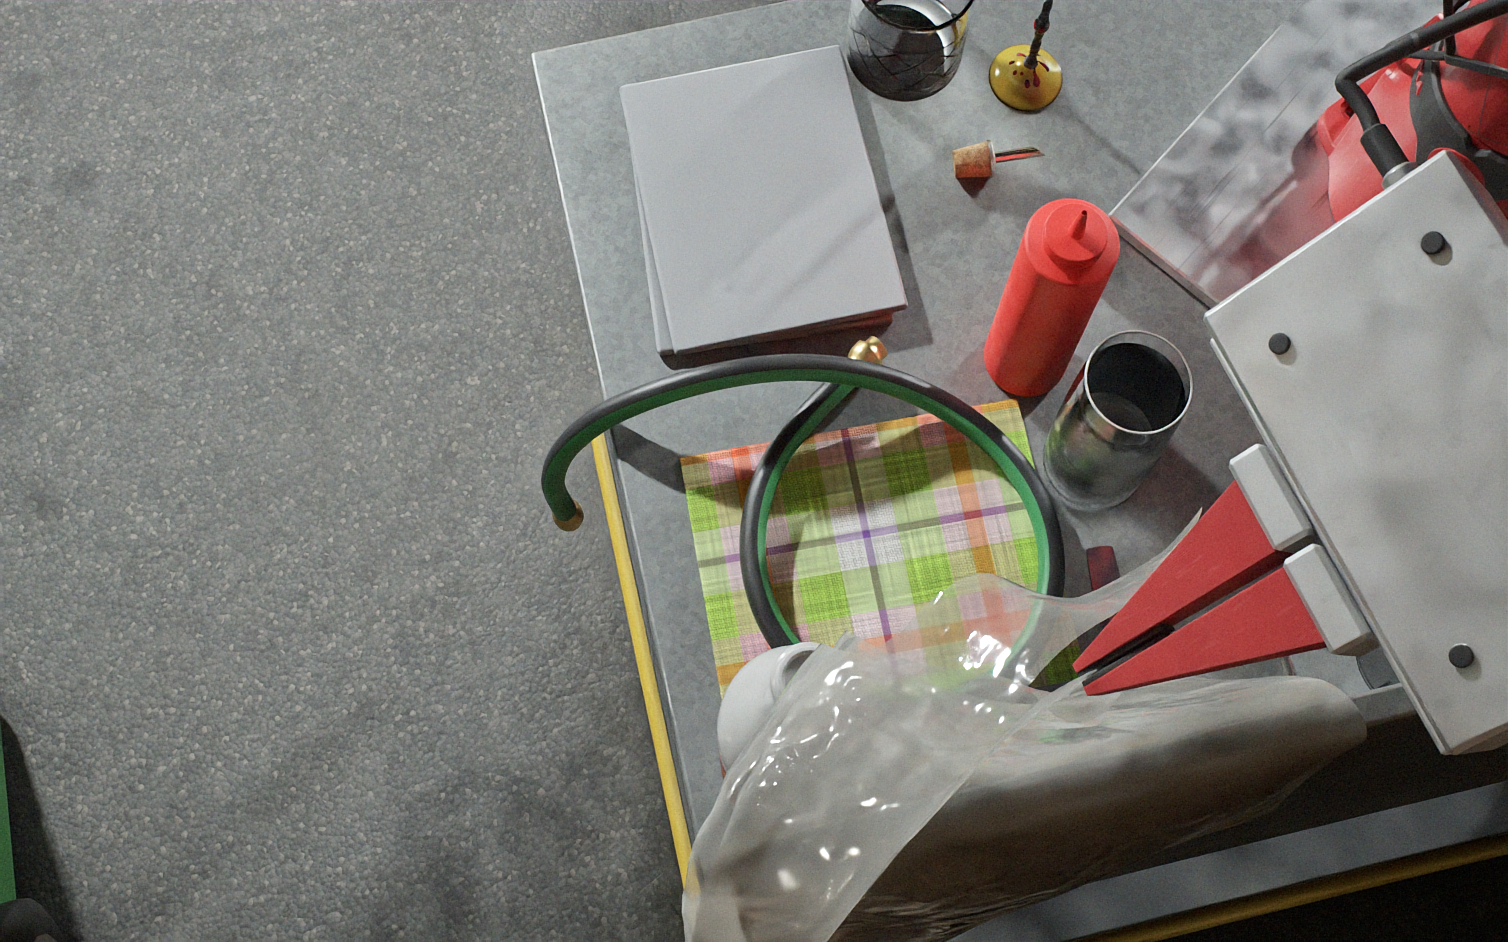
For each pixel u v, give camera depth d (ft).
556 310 6.610
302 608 6.200
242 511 6.325
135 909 5.838
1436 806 5.491
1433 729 1.511
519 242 6.709
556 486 3.778
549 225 6.735
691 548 3.459
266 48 7.002
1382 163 1.601
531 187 6.792
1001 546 3.458
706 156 3.714
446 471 6.383
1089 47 3.866
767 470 3.451
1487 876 5.903
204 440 6.419
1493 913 5.861
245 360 6.531
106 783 5.982
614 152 3.769
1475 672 1.444
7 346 6.544
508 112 6.908
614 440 3.539
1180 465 3.526
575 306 6.617
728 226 3.657
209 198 6.766
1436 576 1.469
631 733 6.051
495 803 5.965
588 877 5.881
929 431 3.542
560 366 6.530
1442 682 1.459
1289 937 5.828
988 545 3.458
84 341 6.554
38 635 6.161
